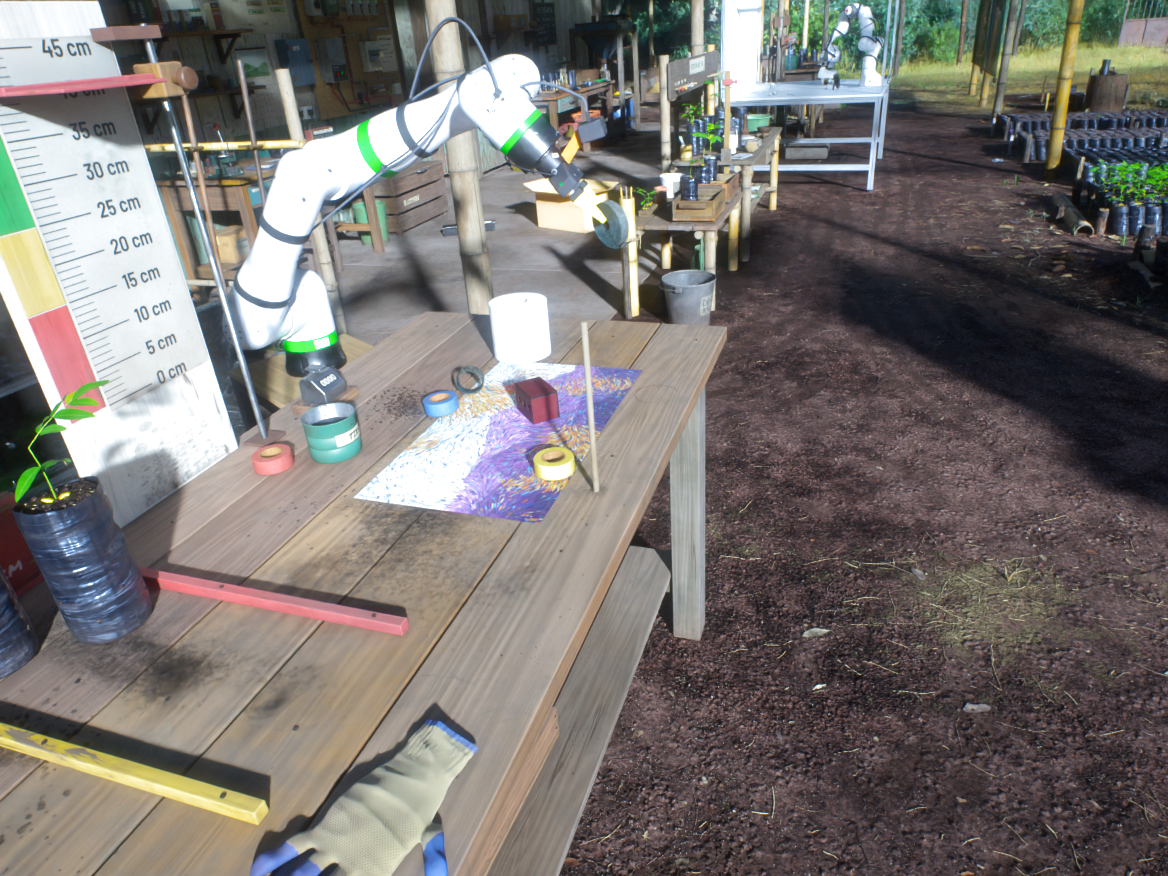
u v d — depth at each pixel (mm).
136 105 4445
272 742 760
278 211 1588
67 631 927
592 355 1599
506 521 1078
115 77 1007
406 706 790
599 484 1149
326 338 1982
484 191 7768
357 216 5909
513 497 1128
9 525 973
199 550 1063
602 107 11625
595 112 10272
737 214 4658
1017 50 20698
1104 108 9704
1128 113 8477
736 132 5081
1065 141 7223
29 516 816
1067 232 5085
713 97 5981
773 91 6659
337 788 708
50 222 983
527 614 903
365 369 1612
